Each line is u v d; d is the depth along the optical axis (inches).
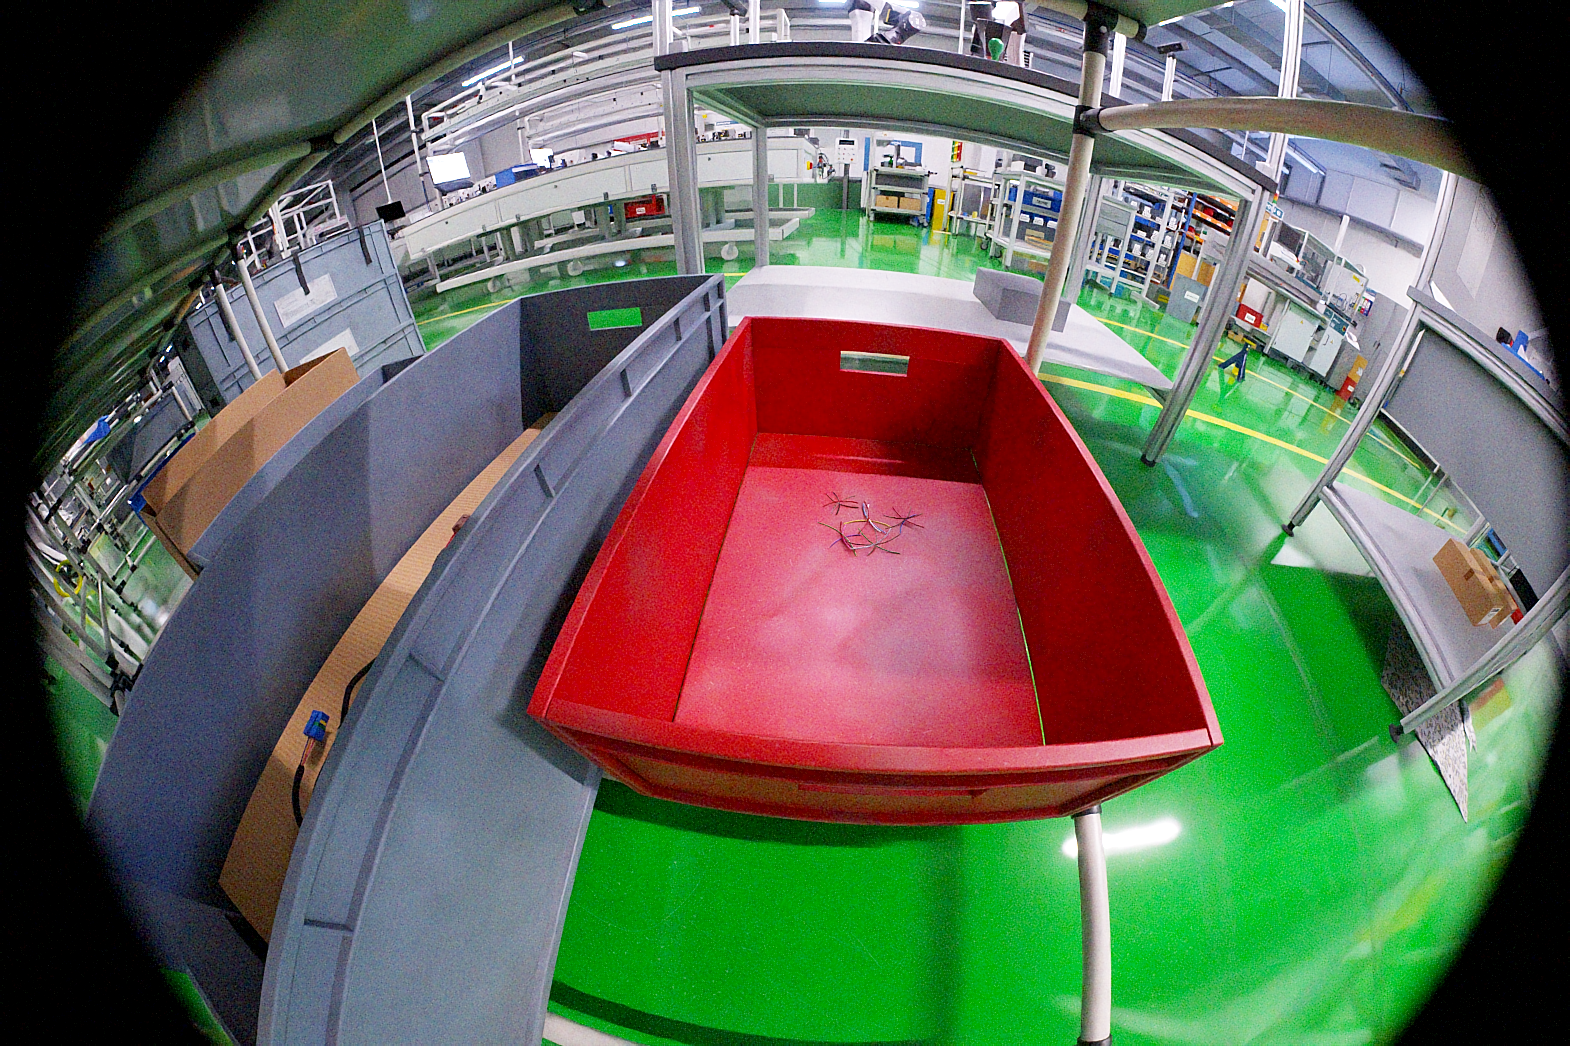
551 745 11.23
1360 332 114.67
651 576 13.07
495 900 7.43
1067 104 17.85
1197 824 15.76
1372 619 23.38
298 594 11.06
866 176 248.19
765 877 16.51
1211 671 22.60
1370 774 13.15
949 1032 10.83
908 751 7.26
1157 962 11.00
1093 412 47.86
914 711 15.82
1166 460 41.32
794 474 25.75
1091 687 12.27
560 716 7.49
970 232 215.39
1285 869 11.78
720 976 13.07
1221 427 50.56
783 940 14.42
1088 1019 7.38
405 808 5.50
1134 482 37.68
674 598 15.34
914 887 16.04
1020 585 19.18
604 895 15.21
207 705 5.79
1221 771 17.59
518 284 115.66
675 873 16.38
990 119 31.42
